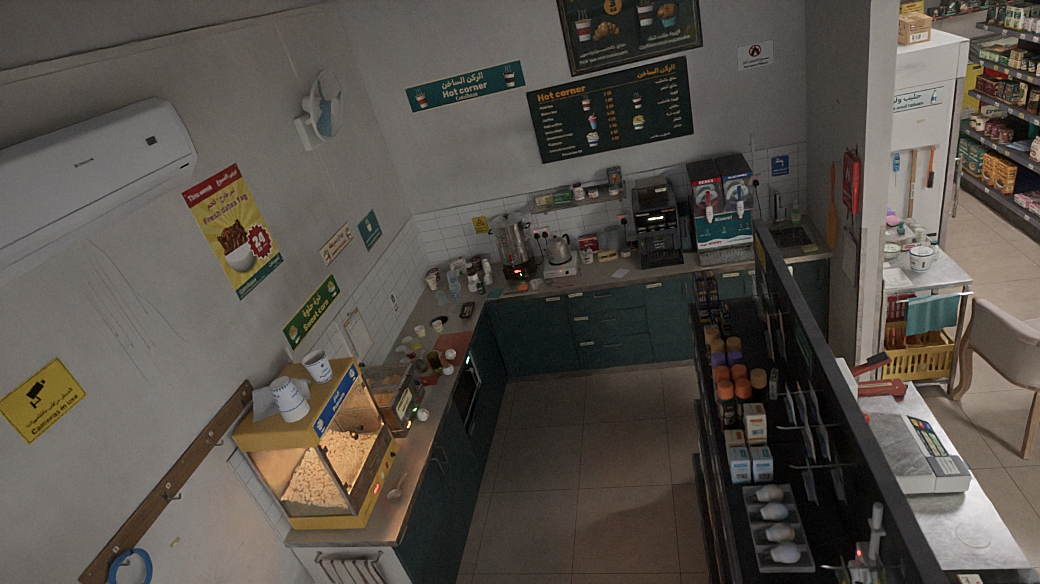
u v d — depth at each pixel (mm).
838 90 3175
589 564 3238
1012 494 2945
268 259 2955
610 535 3364
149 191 2092
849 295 3504
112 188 1904
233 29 2896
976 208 5333
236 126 2860
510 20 3871
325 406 2527
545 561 3326
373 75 4218
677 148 4140
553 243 4332
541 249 4747
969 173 5551
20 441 1730
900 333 3993
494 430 4252
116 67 2234
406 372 3307
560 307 4321
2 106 1807
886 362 2511
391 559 2714
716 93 3902
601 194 4262
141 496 2093
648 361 4451
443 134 4370
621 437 4012
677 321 4219
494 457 4161
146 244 2263
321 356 2708
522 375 4732
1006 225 4980
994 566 1865
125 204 1988
